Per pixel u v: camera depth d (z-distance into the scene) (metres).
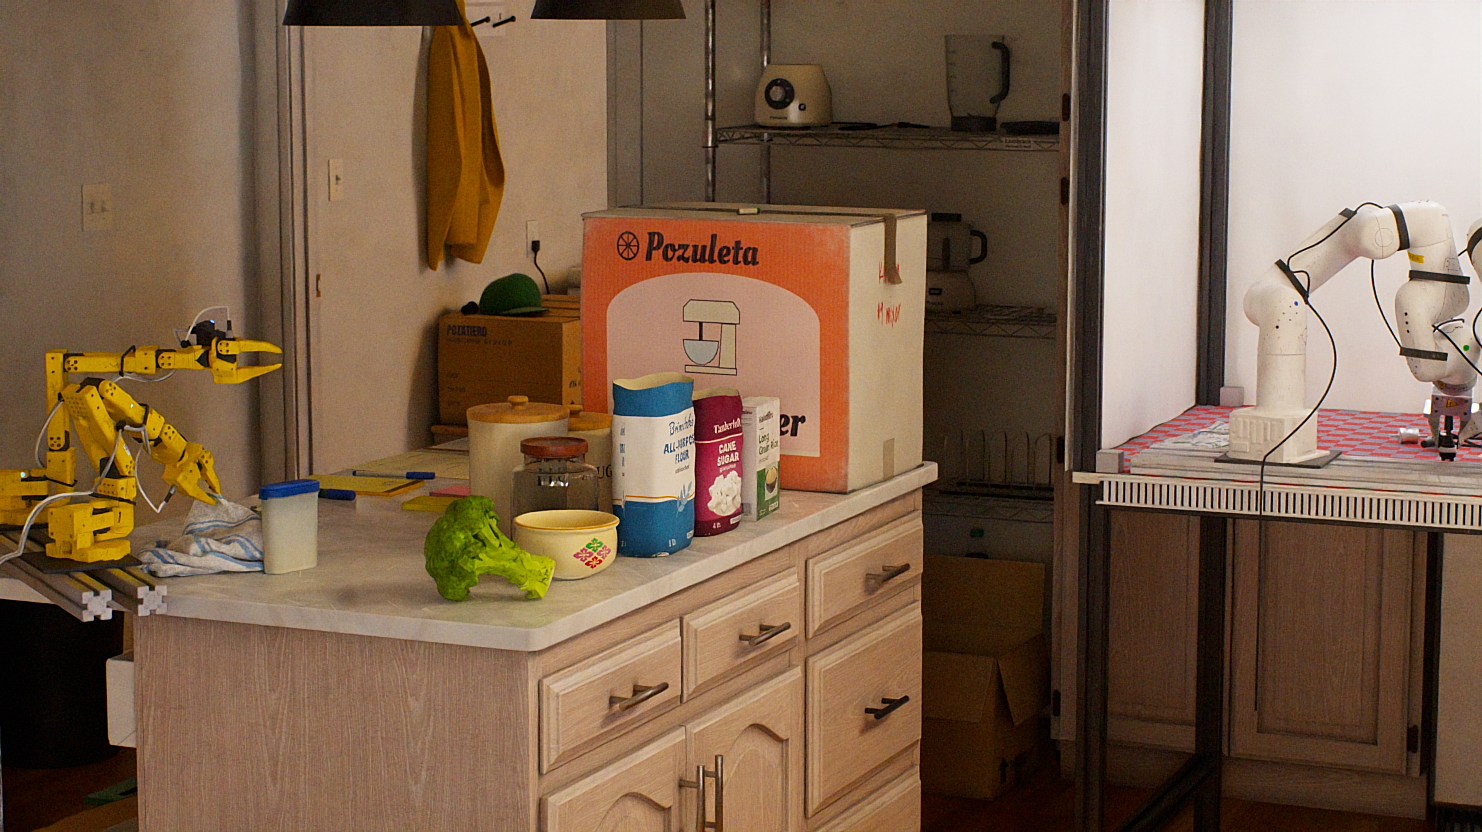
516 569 4.110
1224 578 6.010
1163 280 5.687
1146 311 5.566
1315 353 5.913
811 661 4.861
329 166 8.306
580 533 4.224
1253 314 5.112
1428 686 6.331
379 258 8.587
